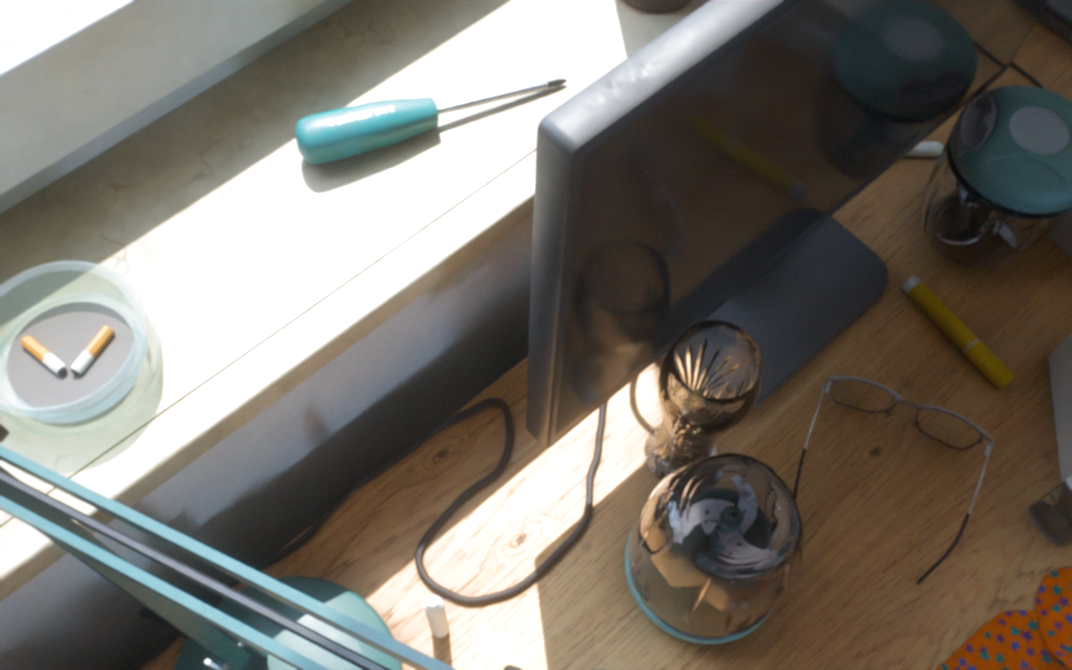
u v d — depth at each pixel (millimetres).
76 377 636
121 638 828
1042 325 893
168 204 704
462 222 703
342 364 760
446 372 905
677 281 652
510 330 939
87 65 639
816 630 775
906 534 809
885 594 788
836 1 509
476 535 801
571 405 683
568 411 688
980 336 887
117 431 632
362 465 922
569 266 513
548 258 513
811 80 564
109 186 709
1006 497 824
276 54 763
